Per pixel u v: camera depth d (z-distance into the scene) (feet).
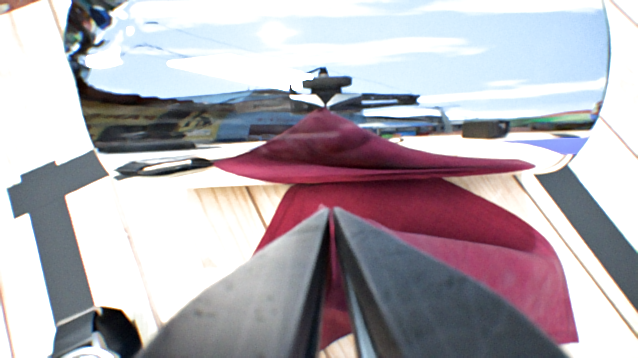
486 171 0.675
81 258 0.889
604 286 0.843
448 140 0.599
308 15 0.564
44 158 0.985
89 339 0.657
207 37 0.558
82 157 0.982
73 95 1.052
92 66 0.552
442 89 0.561
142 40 0.559
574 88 0.561
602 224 0.892
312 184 0.895
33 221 0.924
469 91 0.562
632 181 0.929
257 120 0.575
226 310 0.203
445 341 0.172
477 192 0.927
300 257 0.270
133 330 0.821
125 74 0.557
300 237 0.307
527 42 0.552
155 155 0.606
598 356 0.793
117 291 0.861
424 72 0.556
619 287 0.841
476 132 0.591
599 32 0.552
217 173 0.645
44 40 1.123
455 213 0.904
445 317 0.190
